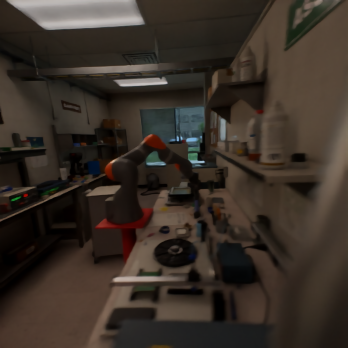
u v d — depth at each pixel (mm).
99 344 615
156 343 354
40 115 3074
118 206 1354
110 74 2697
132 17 2136
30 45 2717
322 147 641
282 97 890
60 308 1850
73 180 3059
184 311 681
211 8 2064
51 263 2512
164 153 1697
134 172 1331
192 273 659
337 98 579
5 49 2590
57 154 3359
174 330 374
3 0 1859
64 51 2893
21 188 2003
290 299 196
